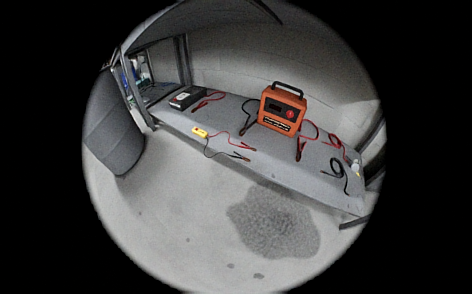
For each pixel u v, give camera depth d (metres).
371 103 0.288
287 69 0.571
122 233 0.308
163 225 0.436
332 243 0.314
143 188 0.553
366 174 0.556
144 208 0.474
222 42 0.618
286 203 0.538
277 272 0.284
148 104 0.821
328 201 0.342
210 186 0.605
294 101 0.429
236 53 0.653
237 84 0.853
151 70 1.193
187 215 0.494
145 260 0.249
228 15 0.242
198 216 0.496
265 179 0.634
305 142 0.524
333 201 0.337
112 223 0.317
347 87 0.383
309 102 0.637
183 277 0.247
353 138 0.539
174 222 0.459
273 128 0.581
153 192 0.549
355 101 0.390
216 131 0.585
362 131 0.450
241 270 0.313
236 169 0.675
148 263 0.242
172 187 0.585
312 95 0.591
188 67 0.880
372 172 0.483
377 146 0.366
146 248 0.312
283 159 0.484
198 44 0.697
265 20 0.276
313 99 0.604
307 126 0.635
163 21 0.154
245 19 0.302
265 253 0.372
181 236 0.415
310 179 0.417
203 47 0.707
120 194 0.485
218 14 0.222
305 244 0.368
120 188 0.513
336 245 0.291
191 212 0.506
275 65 0.594
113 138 0.416
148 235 0.373
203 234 0.438
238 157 0.479
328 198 0.351
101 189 0.445
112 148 0.421
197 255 0.358
